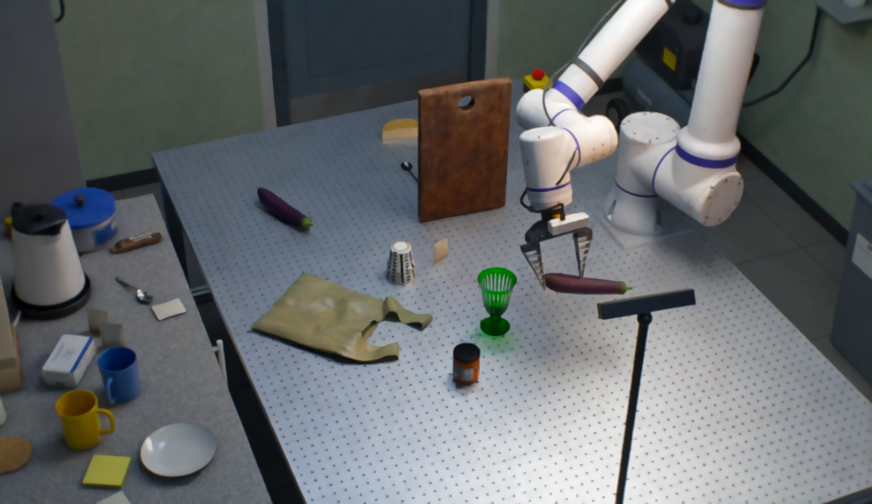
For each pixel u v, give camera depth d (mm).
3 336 2205
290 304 3197
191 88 4807
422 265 3346
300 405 2919
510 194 3615
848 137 4524
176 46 4686
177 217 3875
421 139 3333
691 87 4816
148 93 4753
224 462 2546
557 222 2810
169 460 2542
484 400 2938
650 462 2785
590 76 2961
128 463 2527
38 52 3010
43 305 2878
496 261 3363
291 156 3765
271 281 3286
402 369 3020
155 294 2972
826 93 4588
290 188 3629
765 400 2946
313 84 5034
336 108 5137
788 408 2926
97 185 4890
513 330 3138
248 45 4793
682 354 3072
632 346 3097
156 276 3027
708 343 3105
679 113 4894
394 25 5014
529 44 5271
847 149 4545
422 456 2794
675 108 4918
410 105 4009
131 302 2948
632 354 3070
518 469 2765
